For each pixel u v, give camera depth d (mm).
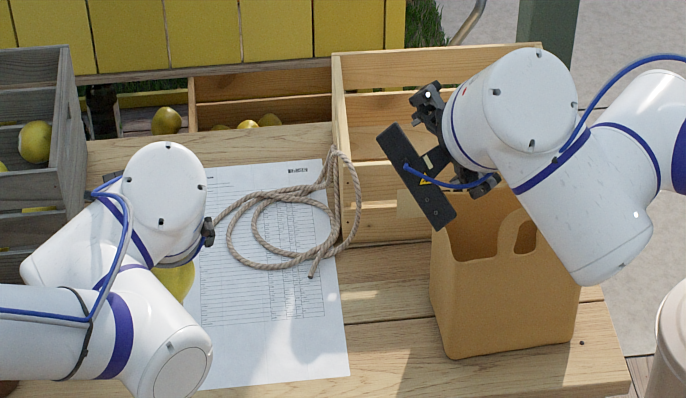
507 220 1673
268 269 1980
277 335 1889
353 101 2180
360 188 1946
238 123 3004
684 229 3248
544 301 1805
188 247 1490
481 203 1839
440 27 3884
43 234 1899
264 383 1825
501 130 1196
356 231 1960
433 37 3845
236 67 2426
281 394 1811
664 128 1281
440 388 1817
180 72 2418
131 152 2186
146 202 1374
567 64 2235
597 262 1227
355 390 1815
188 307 1930
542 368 1842
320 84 2956
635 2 3964
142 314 1279
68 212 1904
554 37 2192
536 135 1200
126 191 1377
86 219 1379
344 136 1964
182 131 3006
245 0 2335
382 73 2145
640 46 3802
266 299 1941
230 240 2020
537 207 1238
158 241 1393
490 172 1345
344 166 1915
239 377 1833
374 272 1980
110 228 1369
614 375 1832
